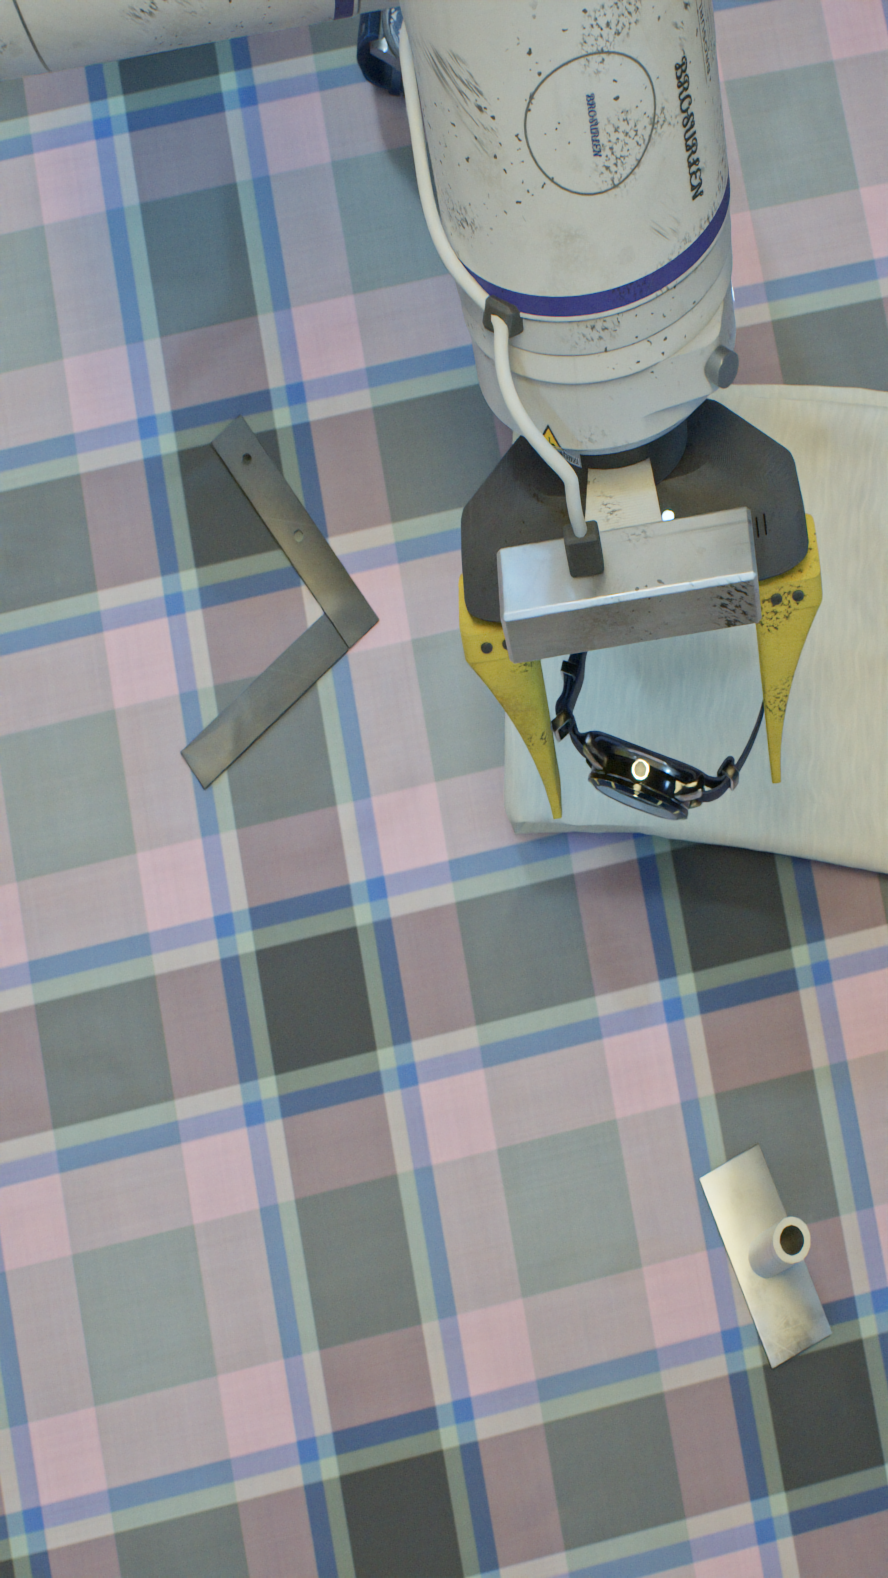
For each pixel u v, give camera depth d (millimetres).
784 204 1313
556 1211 1236
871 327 1307
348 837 1253
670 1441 1226
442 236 889
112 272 1283
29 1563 1197
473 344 927
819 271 1309
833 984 1260
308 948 1245
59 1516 1201
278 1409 1215
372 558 1273
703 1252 1239
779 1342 1232
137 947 1239
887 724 1268
